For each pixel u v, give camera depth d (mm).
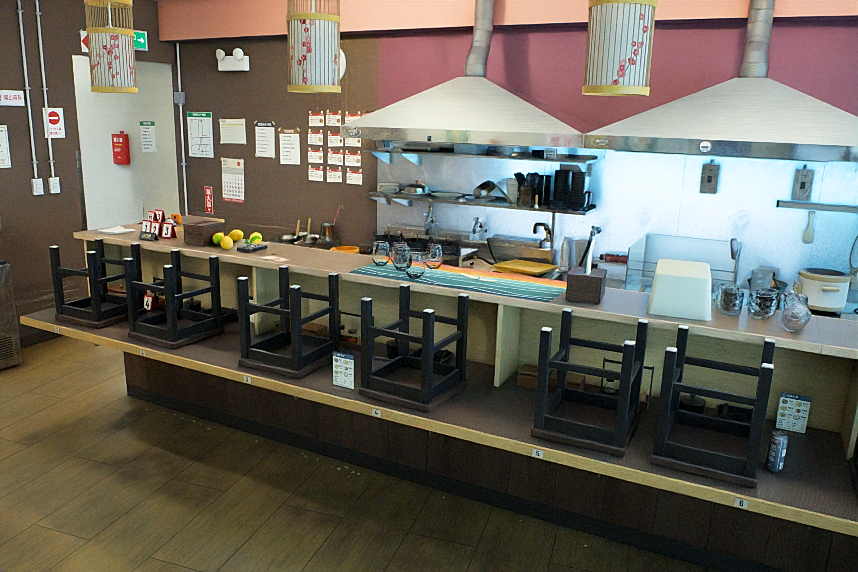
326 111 5427
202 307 3813
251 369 2904
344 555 2802
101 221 6988
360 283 3282
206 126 6043
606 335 2767
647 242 4469
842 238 3943
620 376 2170
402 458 3383
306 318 2827
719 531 2713
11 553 2725
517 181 4574
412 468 3371
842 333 2295
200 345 3186
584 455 2228
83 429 3836
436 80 4934
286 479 3381
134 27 5633
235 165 5983
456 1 4566
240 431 3881
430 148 4818
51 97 5061
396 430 3364
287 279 3116
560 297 2677
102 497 3161
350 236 5570
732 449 2217
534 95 4624
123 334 3310
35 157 5014
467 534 2970
